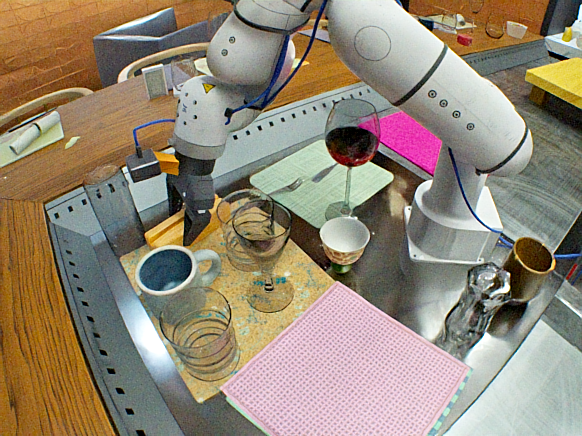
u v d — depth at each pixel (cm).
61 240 55.3
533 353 46.8
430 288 54.2
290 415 40.7
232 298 53.6
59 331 40.6
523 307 50.3
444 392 41.5
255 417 40.5
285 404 41.8
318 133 86.9
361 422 39.7
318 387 43.3
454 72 30.7
